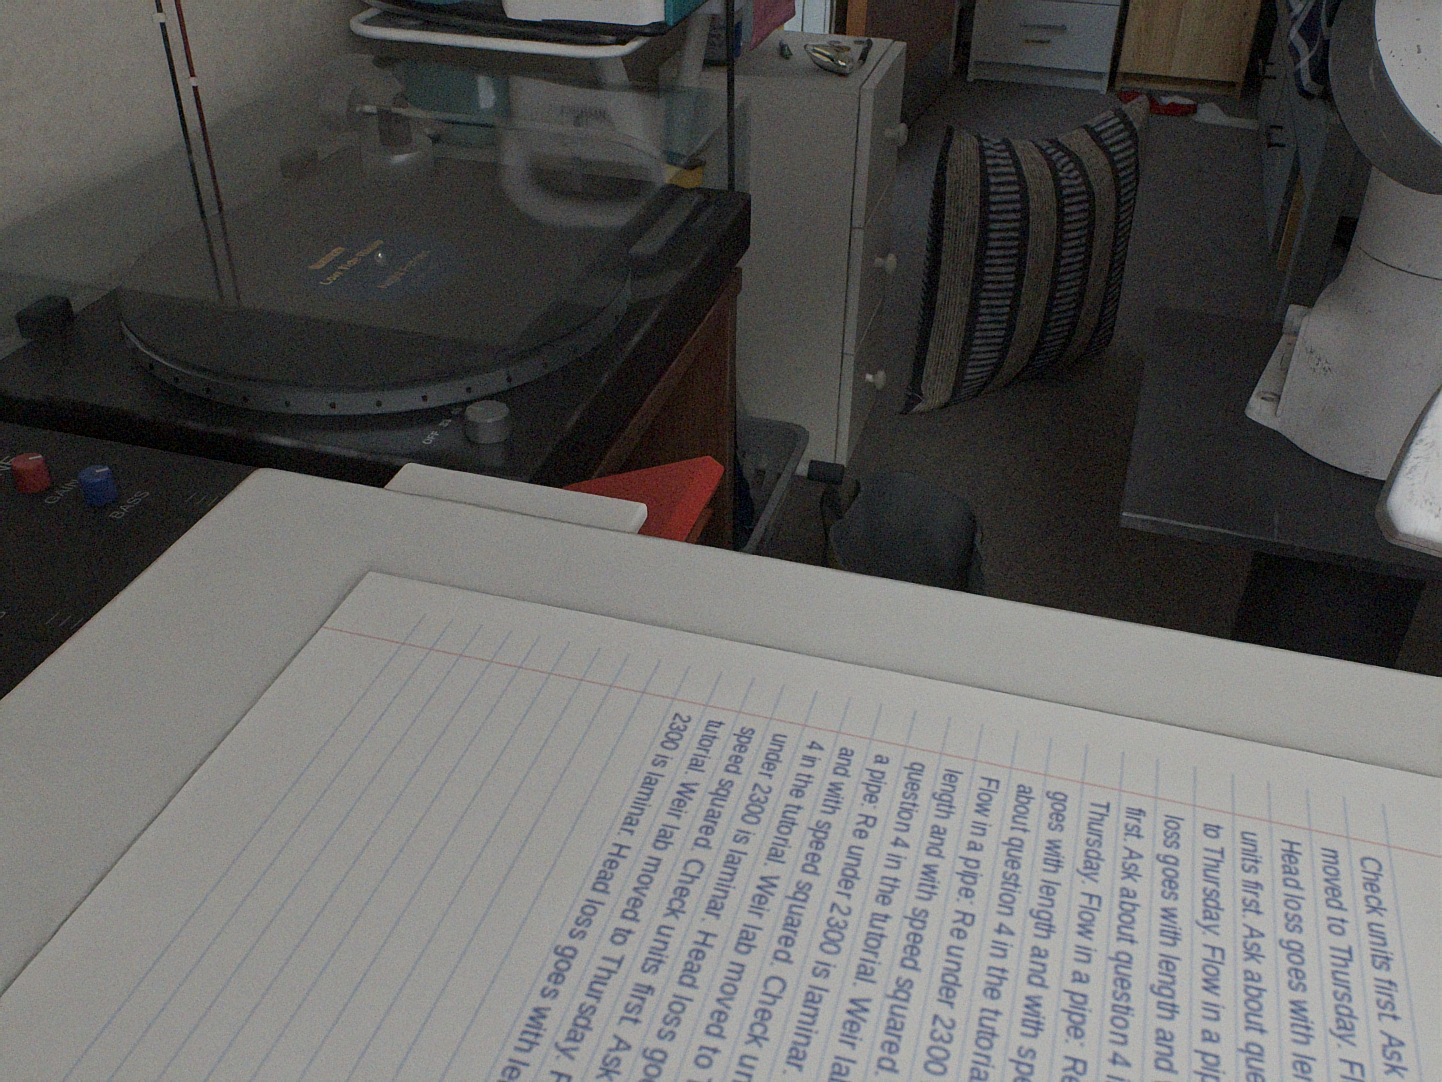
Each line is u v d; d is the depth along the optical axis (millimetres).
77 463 688
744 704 327
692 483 581
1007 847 291
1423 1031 255
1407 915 277
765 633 352
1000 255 2143
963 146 2076
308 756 312
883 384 2207
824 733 319
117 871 283
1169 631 355
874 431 2277
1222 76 3775
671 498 575
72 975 262
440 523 392
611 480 615
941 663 343
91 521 645
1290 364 967
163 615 356
